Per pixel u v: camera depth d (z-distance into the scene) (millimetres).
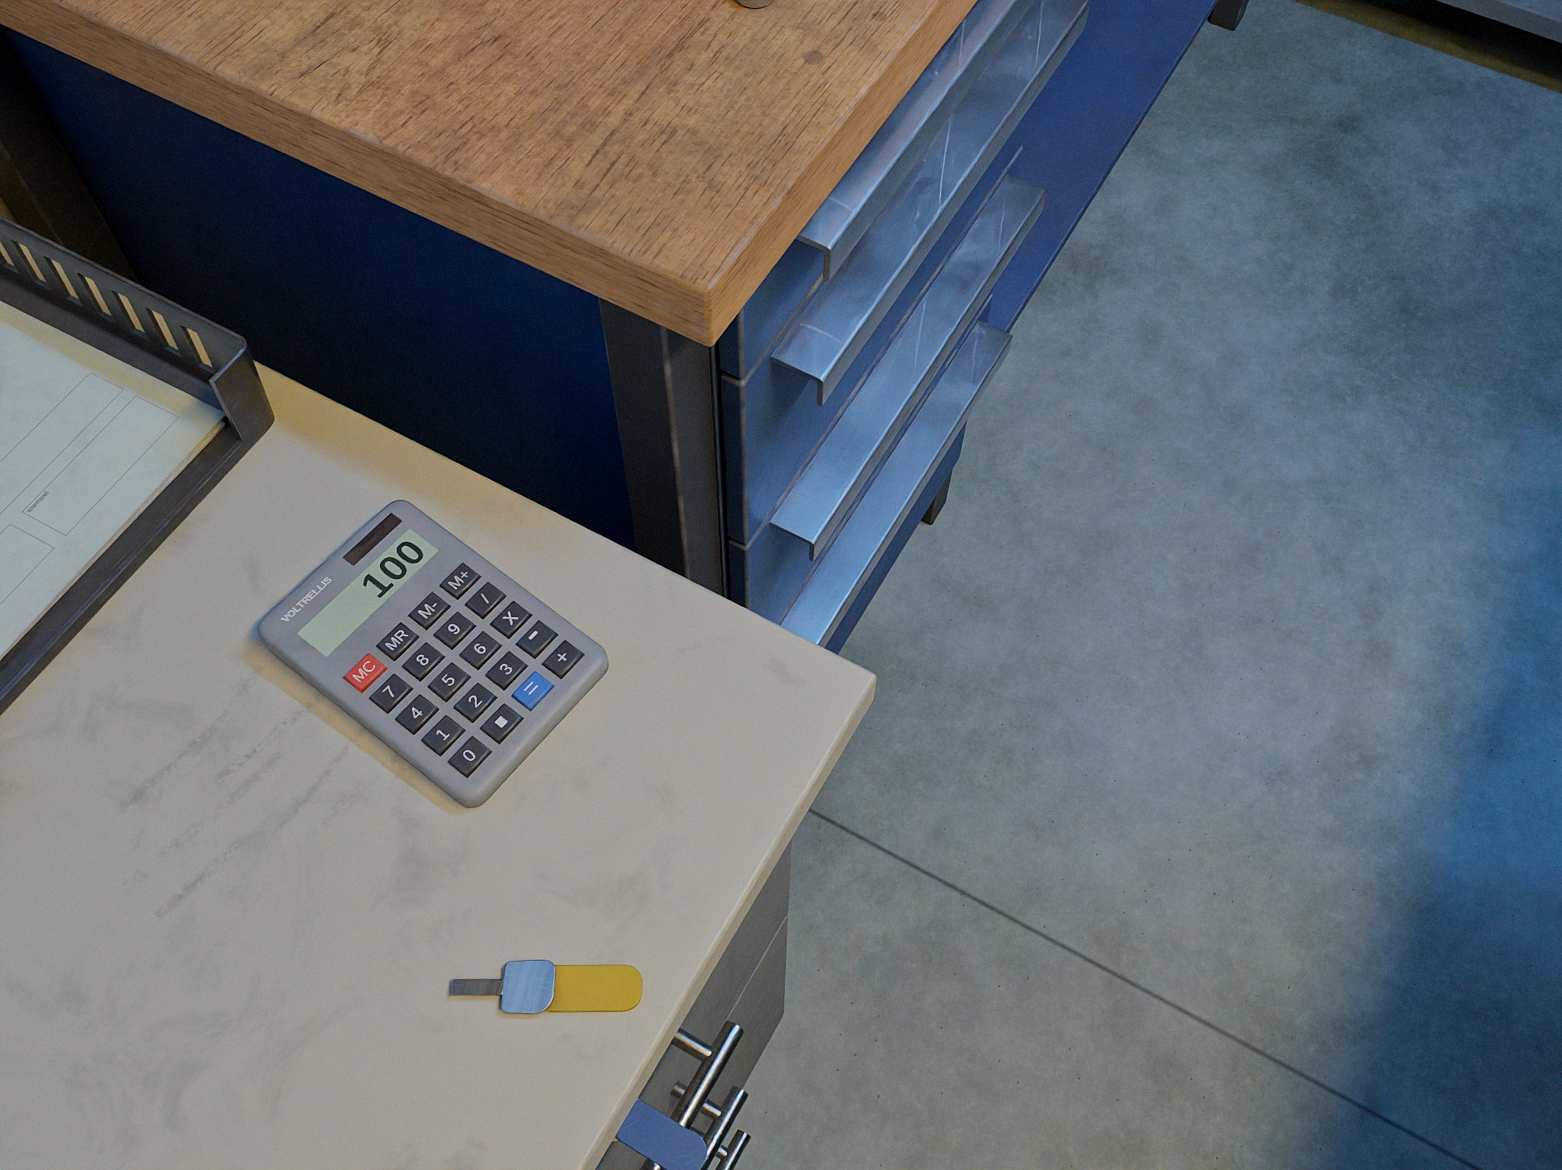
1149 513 1626
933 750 1473
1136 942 1374
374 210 819
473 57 677
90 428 750
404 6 695
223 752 666
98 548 713
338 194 826
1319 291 1800
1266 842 1427
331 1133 582
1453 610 1566
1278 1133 1286
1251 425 1692
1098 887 1401
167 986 611
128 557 706
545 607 692
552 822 651
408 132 651
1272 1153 1278
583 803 656
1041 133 1700
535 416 918
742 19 693
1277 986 1354
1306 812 1444
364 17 691
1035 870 1409
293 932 624
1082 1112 1293
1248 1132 1286
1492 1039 1331
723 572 956
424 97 663
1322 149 1930
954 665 1524
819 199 677
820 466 956
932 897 1394
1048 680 1516
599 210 627
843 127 663
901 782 1455
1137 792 1452
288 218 880
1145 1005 1343
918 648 1534
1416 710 1503
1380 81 2001
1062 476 1651
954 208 864
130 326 768
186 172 902
